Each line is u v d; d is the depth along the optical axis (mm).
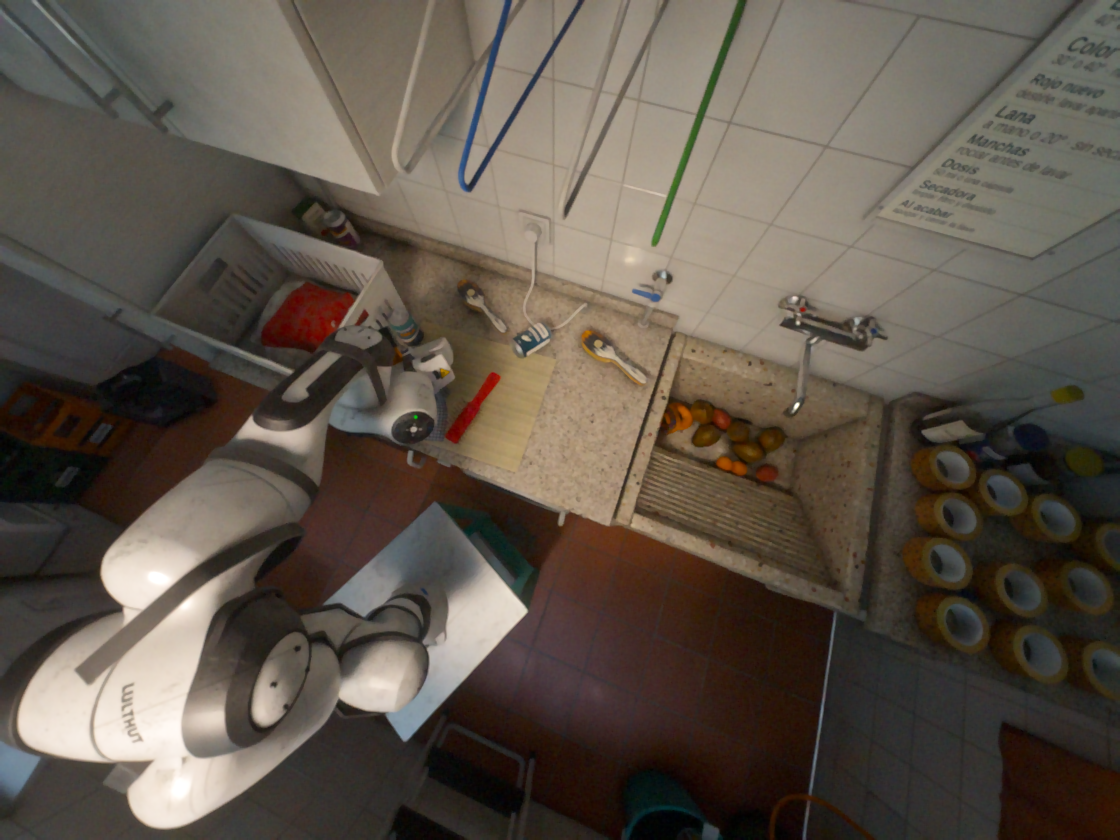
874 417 1003
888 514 905
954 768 1038
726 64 504
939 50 422
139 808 300
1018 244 564
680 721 1519
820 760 1449
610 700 1546
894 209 585
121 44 442
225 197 959
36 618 1339
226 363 1062
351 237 1134
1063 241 537
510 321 1091
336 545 1755
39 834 779
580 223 858
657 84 555
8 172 632
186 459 1896
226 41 385
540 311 1100
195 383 1895
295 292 1034
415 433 602
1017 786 868
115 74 448
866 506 931
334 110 418
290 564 1731
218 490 336
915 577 855
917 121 484
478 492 1822
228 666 278
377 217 1136
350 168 495
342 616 605
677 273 889
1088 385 747
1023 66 403
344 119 434
